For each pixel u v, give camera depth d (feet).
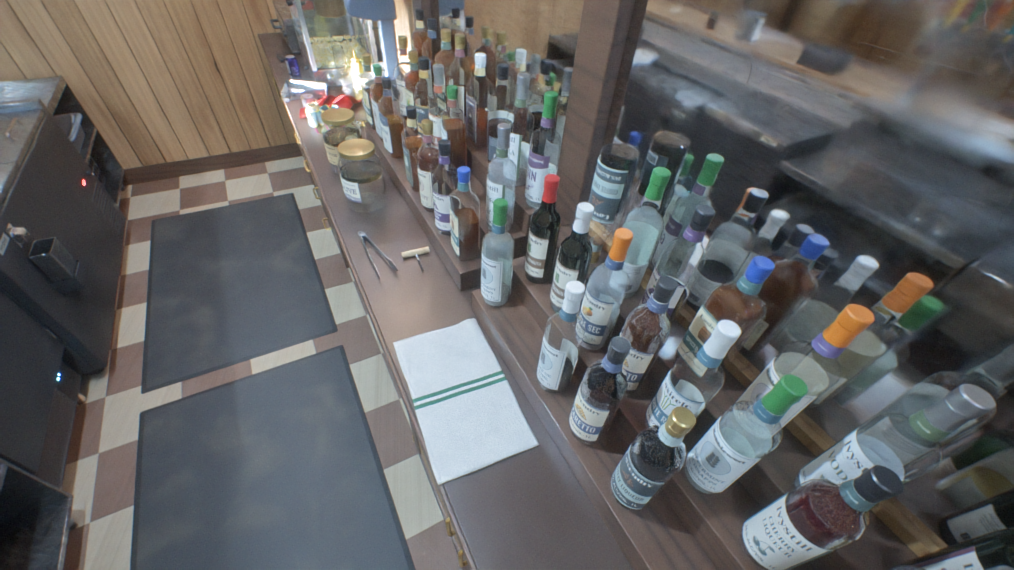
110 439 5.955
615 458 2.903
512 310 3.800
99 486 5.524
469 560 2.635
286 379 6.778
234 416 6.289
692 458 2.485
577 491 2.972
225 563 5.011
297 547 5.172
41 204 6.155
